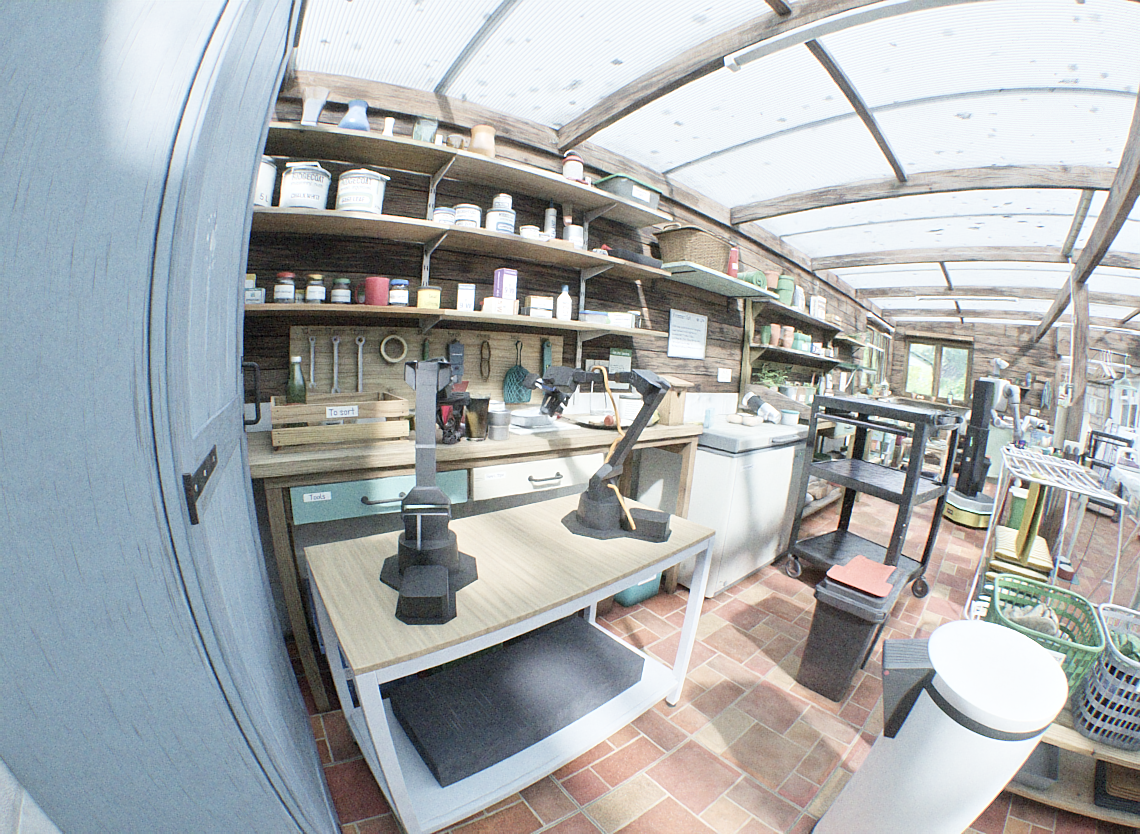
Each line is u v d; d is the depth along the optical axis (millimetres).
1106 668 401
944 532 2696
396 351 1520
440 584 718
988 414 2635
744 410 2884
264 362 1254
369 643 600
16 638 159
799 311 2931
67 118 134
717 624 1779
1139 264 927
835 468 2062
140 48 156
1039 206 1238
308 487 1002
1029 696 343
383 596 742
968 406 4747
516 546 1016
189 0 162
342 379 1419
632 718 1101
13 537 172
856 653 1139
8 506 169
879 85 985
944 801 375
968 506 2730
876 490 1695
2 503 163
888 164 1525
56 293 187
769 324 2835
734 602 1962
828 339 3698
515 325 1812
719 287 2381
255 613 628
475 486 1300
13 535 172
